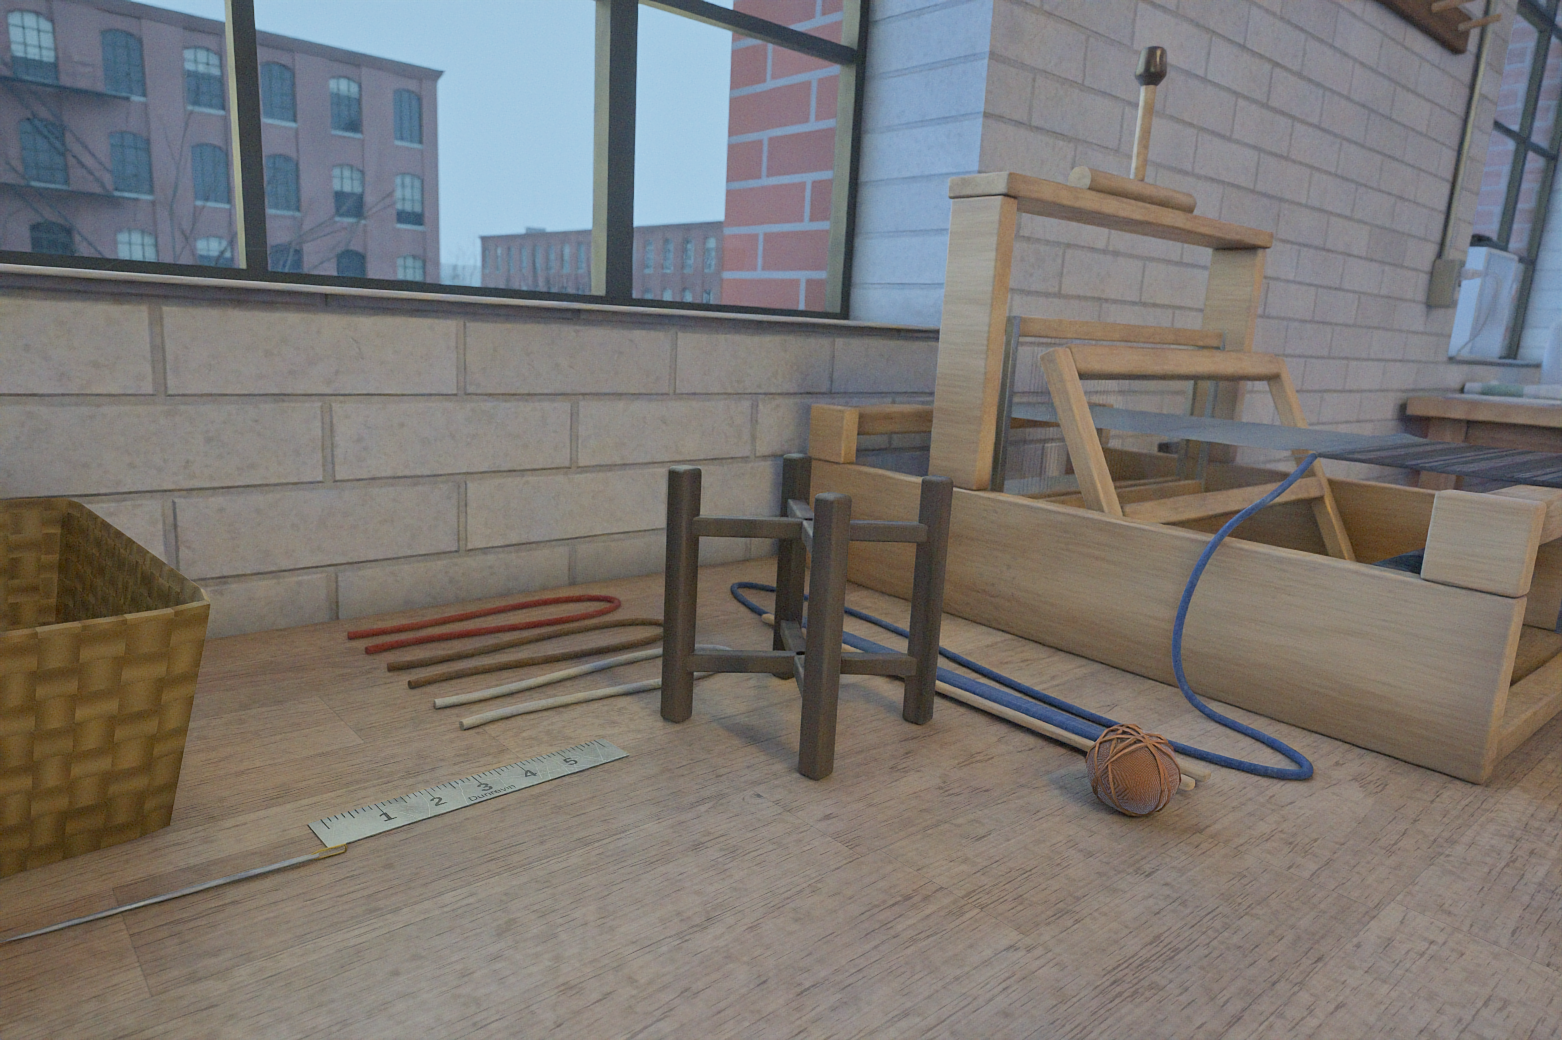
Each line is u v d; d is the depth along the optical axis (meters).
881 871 0.459
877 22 1.300
